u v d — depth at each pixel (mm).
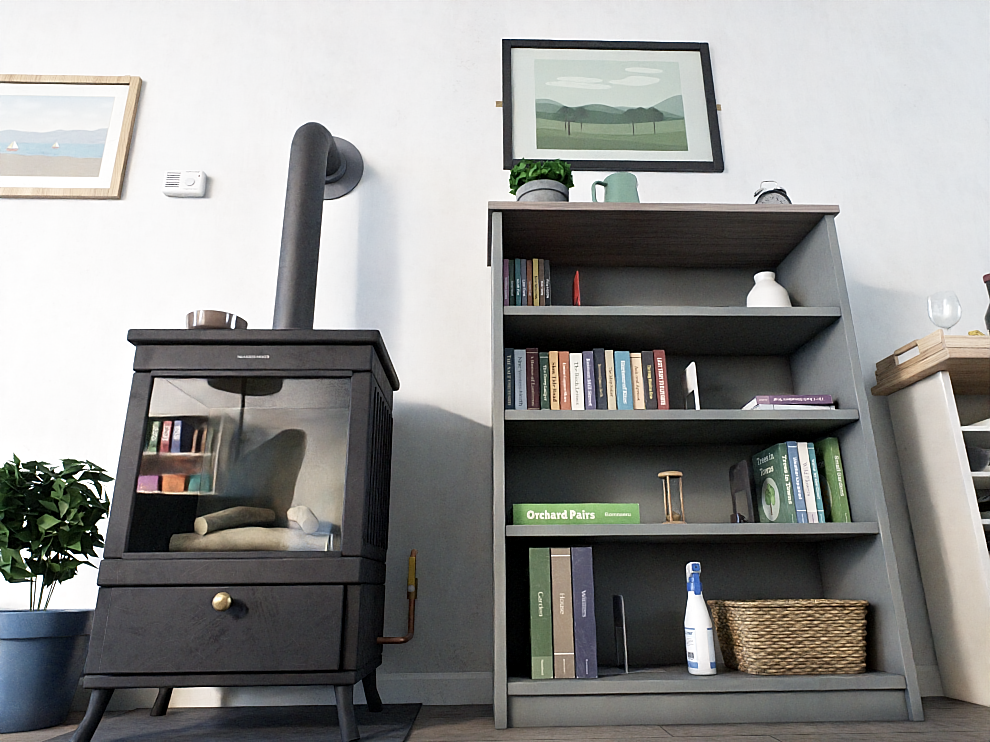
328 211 2057
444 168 2118
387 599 1722
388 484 1683
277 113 2158
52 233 2002
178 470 1531
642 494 1803
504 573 1439
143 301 1947
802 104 2242
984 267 2078
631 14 2333
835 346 1685
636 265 2002
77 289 1951
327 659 1253
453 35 2278
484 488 1817
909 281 2054
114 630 1255
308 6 2294
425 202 2078
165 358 1419
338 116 2163
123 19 2250
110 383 1869
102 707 1240
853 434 1603
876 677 1406
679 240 1860
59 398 1851
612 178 1852
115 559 1296
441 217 2064
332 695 1638
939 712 1474
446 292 1989
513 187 1925
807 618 1469
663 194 2117
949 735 1251
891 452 1887
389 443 1676
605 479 1812
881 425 1911
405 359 1921
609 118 2187
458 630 1706
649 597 1723
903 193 2149
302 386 1534
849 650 1461
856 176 2163
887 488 1856
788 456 1644
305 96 2182
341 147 2119
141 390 1403
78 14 2250
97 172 2058
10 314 1920
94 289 1953
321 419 1707
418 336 1943
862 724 1358
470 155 2136
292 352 1433
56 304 1934
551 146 2146
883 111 2245
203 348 1429
